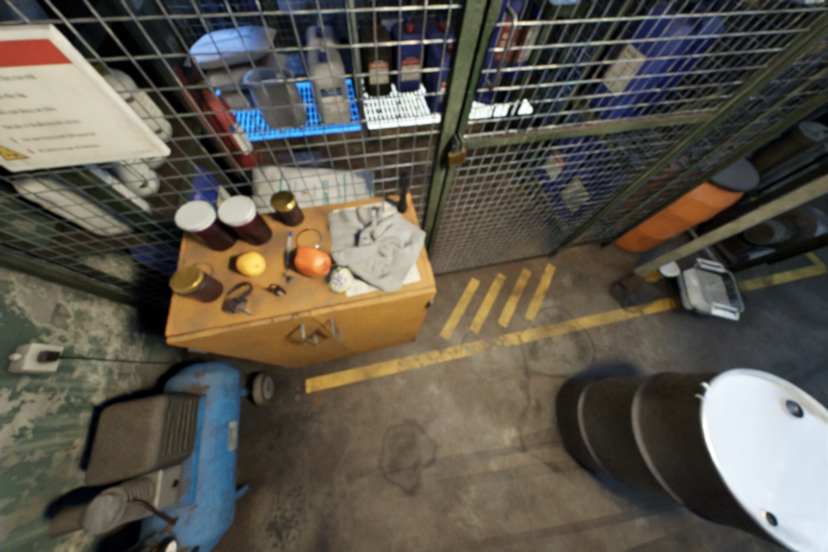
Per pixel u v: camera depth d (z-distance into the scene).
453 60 0.538
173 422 0.823
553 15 1.424
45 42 0.382
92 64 0.851
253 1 2.483
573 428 1.213
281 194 0.666
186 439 0.860
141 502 0.699
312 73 1.699
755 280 1.786
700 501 0.747
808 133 1.609
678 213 1.460
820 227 1.546
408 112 2.359
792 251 1.489
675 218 1.493
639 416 0.902
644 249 1.778
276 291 0.616
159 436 0.774
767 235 1.628
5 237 0.732
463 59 0.528
